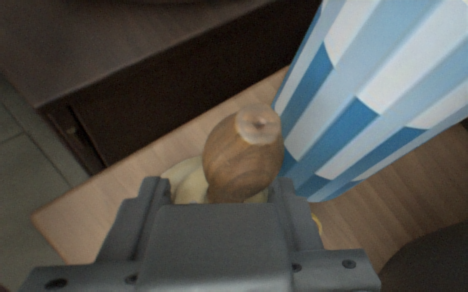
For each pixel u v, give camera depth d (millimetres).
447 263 186
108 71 360
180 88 497
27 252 896
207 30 410
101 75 357
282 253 95
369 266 132
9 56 332
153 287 79
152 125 536
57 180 956
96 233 222
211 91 575
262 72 654
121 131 488
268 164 122
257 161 117
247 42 515
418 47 112
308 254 132
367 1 116
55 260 912
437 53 111
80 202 223
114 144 506
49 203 218
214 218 104
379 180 304
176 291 80
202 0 374
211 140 122
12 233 894
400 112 142
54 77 341
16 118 957
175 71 451
